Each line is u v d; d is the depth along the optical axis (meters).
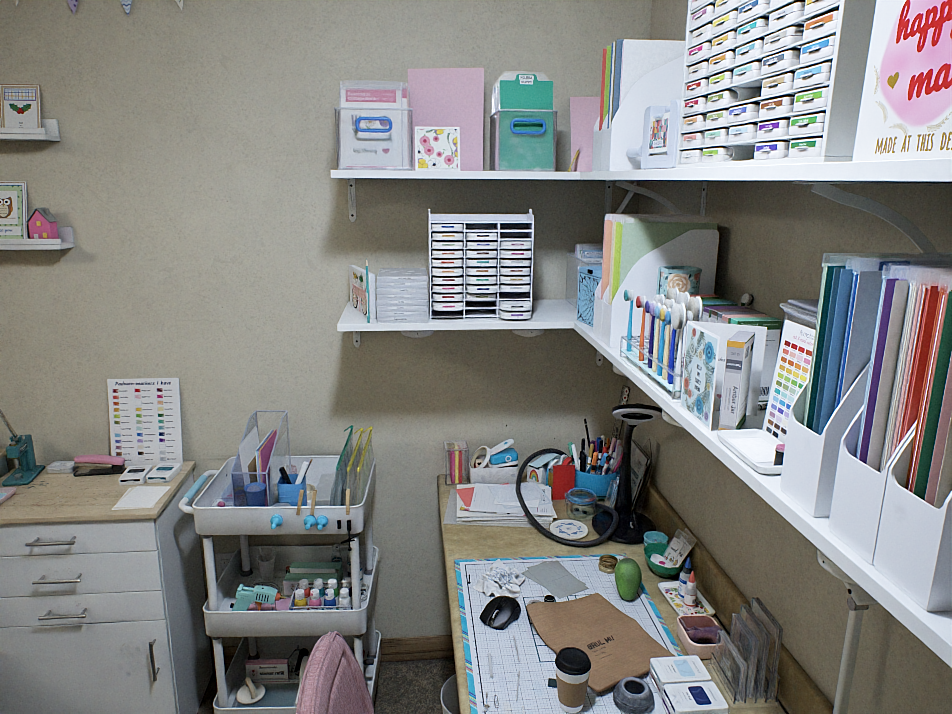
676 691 1.281
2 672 1.970
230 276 2.111
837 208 1.167
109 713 2.034
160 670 2.014
